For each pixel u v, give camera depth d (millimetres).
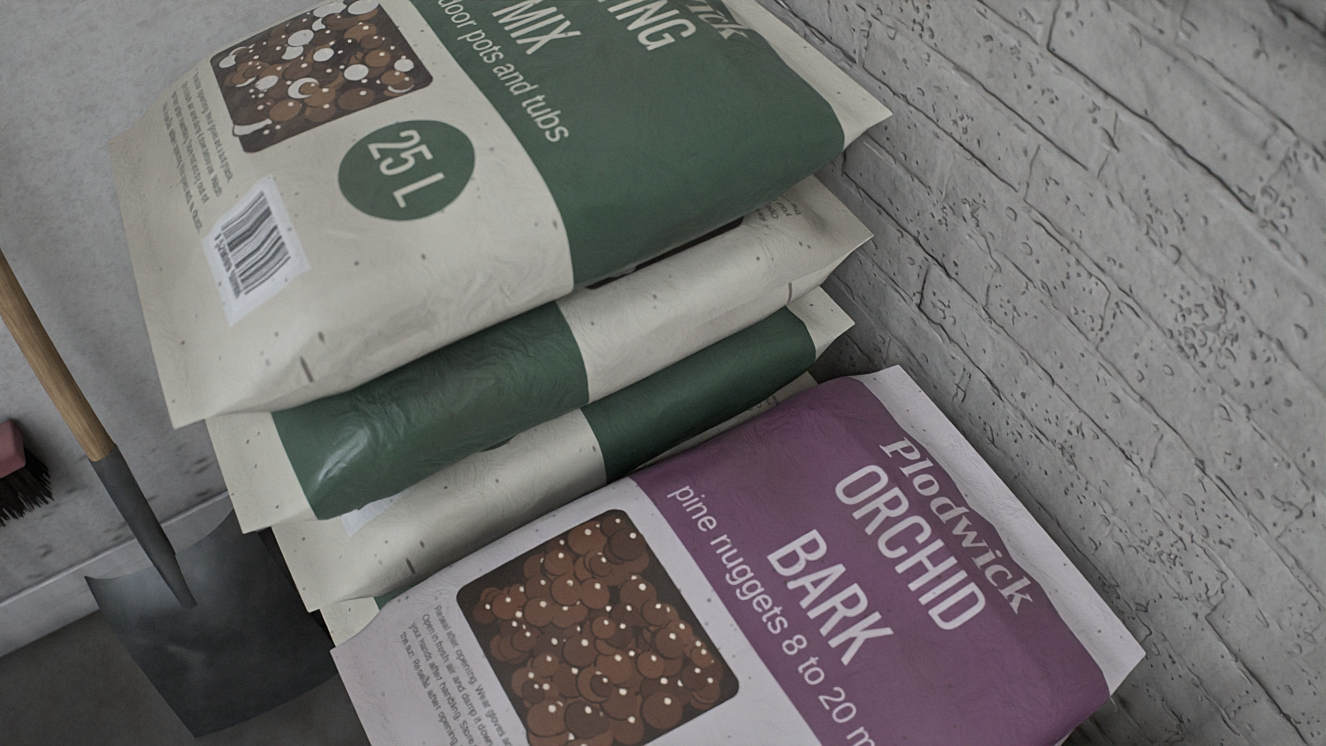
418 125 671
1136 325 697
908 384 919
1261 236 554
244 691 1162
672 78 700
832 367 1185
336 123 677
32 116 808
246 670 1145
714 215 713
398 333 634
